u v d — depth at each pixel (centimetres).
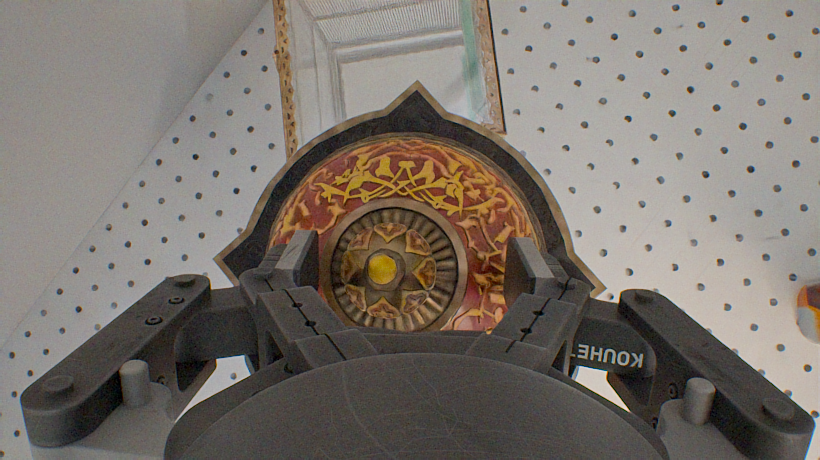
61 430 9.7
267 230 23.8
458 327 19.8
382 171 20.7
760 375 11.3
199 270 52.0
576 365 15.1
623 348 14.6
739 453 10.2
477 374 6.4
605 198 48.2
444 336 12.7
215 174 53.2
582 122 49.4
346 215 20.1
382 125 23.8
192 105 53.5
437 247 19.6
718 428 10.8
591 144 48.7
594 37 49.4
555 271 17.5
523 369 6.8
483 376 6.4
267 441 5.8
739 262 46.5
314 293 13.1
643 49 48.8
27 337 53.6
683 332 12.9
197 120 53.3
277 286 14.6
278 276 15.2
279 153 52.0
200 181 52.7
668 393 12.5
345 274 18.1
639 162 48.1
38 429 9.6
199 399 51.1
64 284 53.6
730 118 47.5
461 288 19.5
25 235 46.7
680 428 10.9
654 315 13.7
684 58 48.4
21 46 35.4
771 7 47.8
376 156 21.5
